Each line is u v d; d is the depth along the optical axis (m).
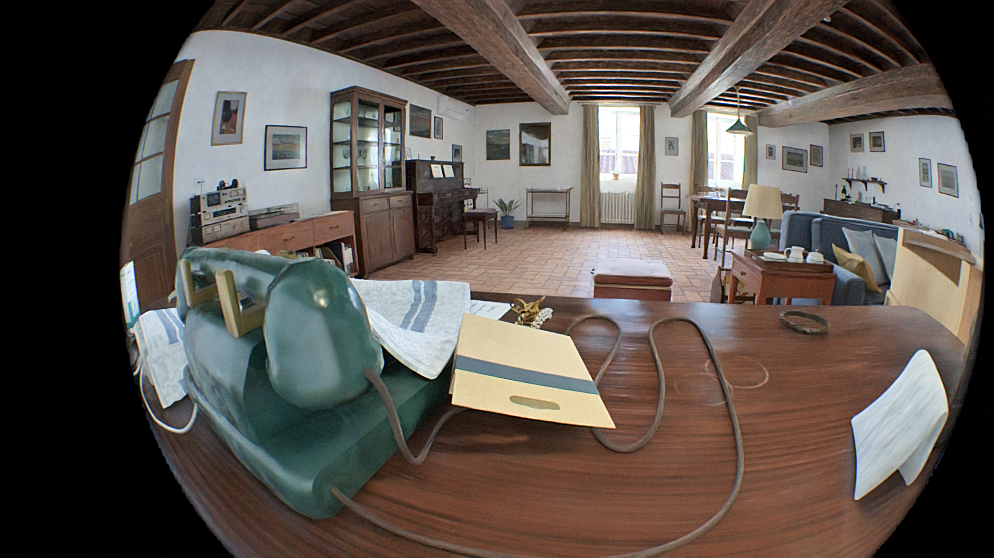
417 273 3.481
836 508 0.117
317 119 2.674
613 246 4.910
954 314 0.373
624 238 5.575
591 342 0.362
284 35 1.877
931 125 2.081
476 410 0.247
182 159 1.246
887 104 2.054
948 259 0.743
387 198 3.434
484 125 6.546
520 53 2.824
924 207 2.715
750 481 0.163
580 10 2.293
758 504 0.144
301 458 0.127
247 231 1.814
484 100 6.339
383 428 0.179
